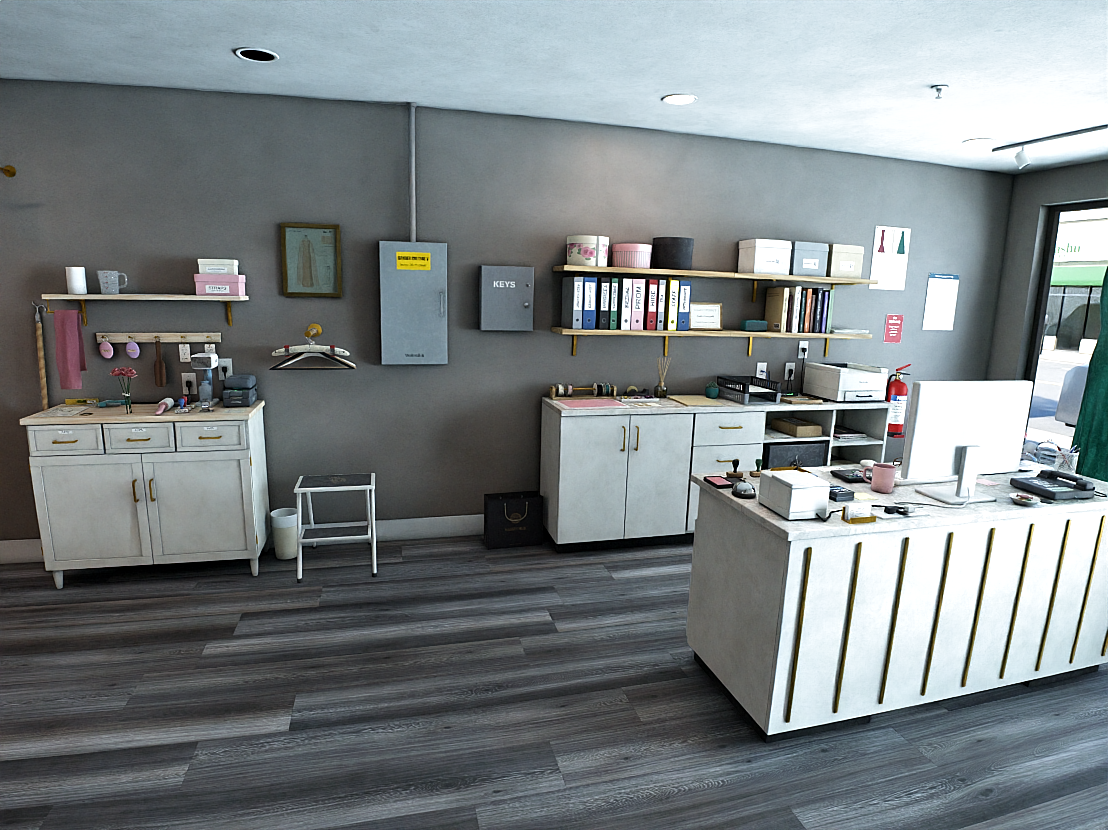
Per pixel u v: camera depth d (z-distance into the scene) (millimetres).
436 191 3447
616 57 2577
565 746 2068
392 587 3161
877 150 3961
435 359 3523
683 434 3628
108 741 1988
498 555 3591
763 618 2065
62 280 3064
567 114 3439
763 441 3800
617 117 3469
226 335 3316
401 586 3175
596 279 3530
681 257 3632
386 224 3414
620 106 3262
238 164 3170
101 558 2988
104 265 3101
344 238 3374
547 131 3534
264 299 3330
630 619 2913
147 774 1860
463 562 3484
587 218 3691
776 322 3953
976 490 2363
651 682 2433
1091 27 2031
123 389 3236
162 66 2725
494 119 3449
